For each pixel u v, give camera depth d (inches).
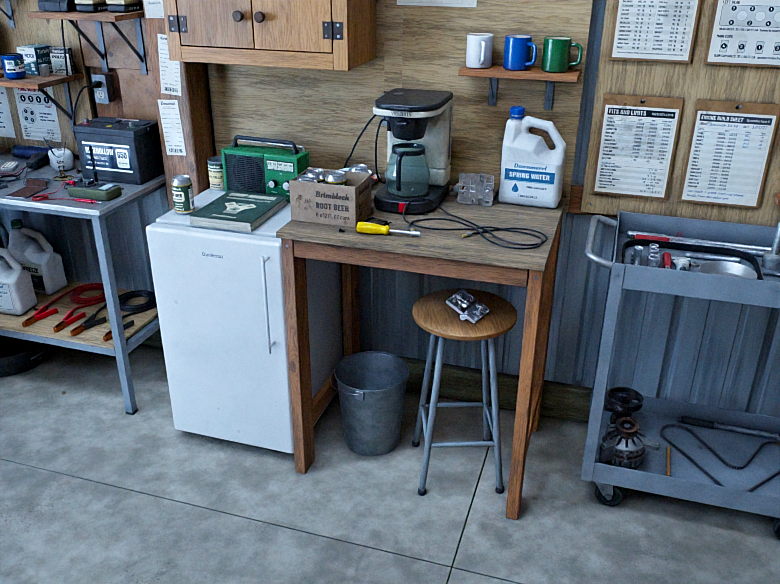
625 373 108.02
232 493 97.66
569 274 104.31
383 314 116.35
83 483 99.29
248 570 85.88
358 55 91.31
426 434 94.67
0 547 88.90
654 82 88.75
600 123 92.56
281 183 100.86
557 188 91.68
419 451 105.76
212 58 93.31
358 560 87.33
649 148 91.65
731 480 93.35
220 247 91.59
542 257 79.03
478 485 99.30
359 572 85.69
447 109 91.34
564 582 84.51
